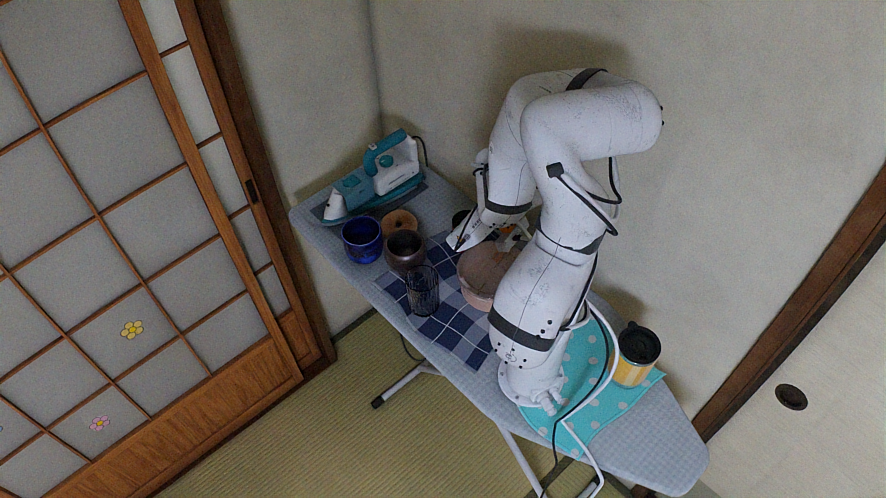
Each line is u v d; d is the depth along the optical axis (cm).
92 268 111.2
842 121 63.7
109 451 143.4
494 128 82.3
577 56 92.1
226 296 146.2
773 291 87.1
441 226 131.4
